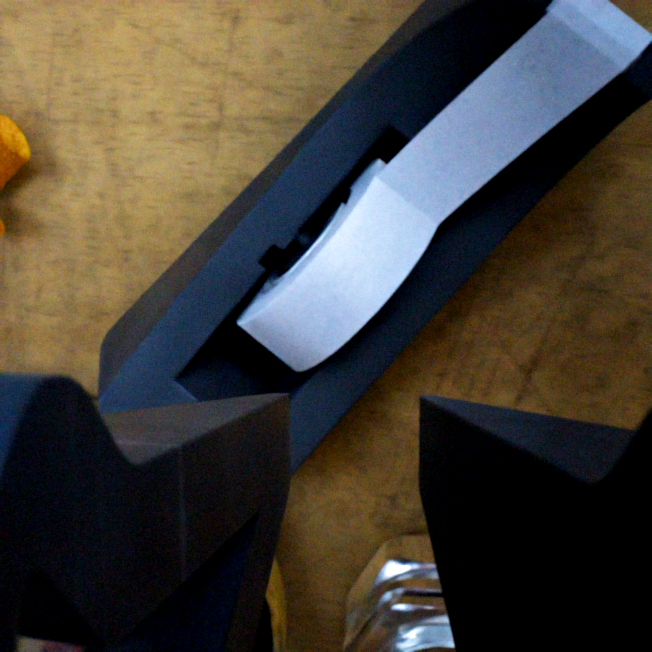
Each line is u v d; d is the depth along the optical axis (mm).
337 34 296
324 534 345
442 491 99
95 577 57
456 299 309
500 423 86
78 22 316
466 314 310
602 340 301
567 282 299
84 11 315
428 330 315
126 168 326
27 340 354
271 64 304
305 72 302
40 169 334
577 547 60
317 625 356
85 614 56
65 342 350
